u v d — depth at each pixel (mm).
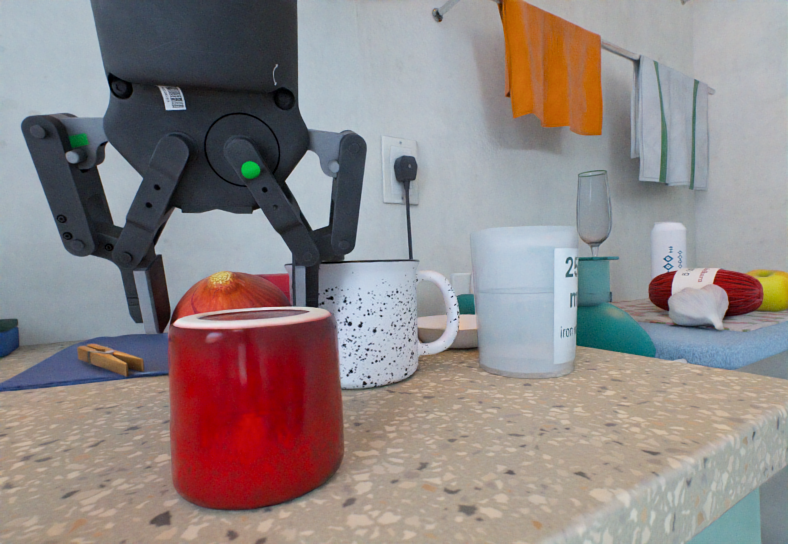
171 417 131
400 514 119
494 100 821
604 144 1022
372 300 240
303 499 128
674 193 1210
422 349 280
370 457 155
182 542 109
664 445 157
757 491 232
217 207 187
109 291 488
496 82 824
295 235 198
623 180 1067
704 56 1245
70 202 171
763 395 209
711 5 1226
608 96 1031
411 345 260
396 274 249
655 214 1153
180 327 128
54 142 161
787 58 1090
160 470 150
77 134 168
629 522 123
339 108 644
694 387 225
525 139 869
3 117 439
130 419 204
